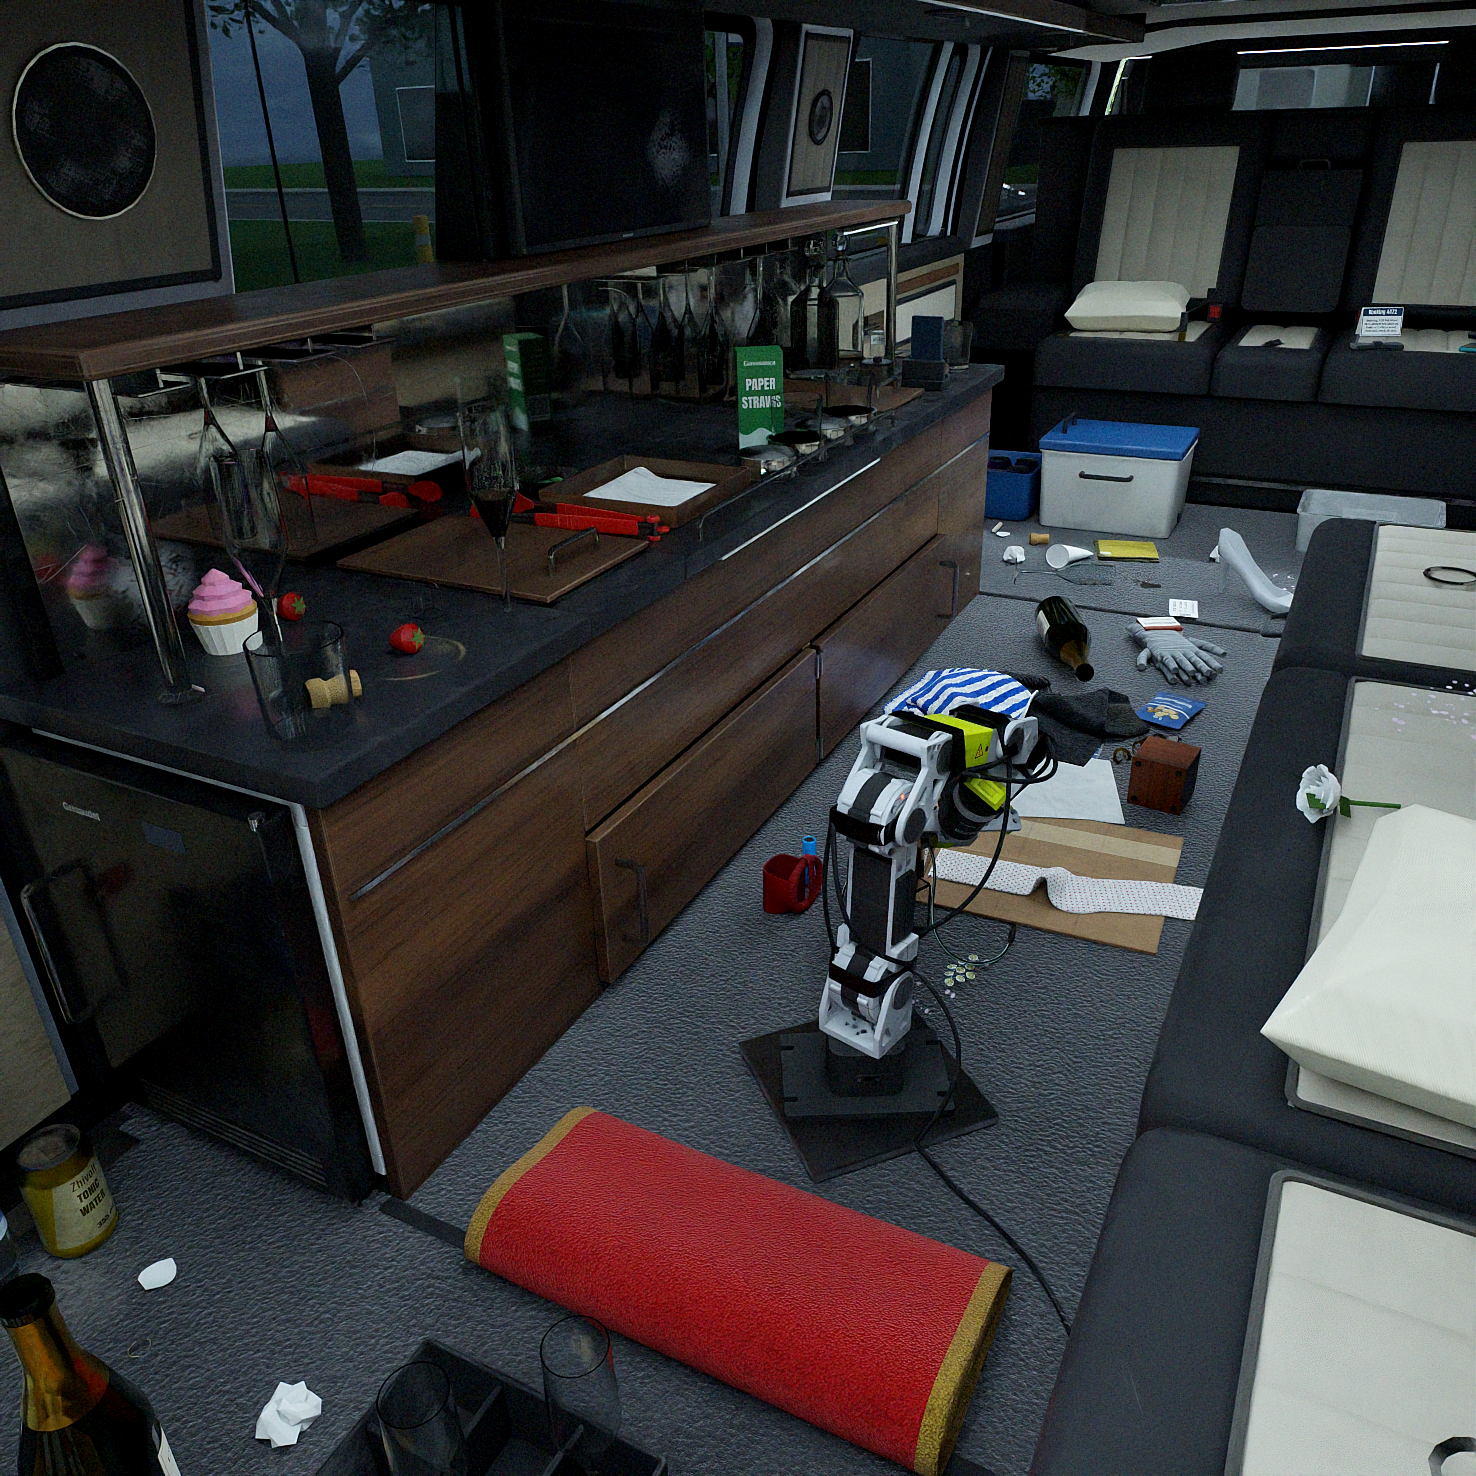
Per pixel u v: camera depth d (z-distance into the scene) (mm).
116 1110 1322
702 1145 1255
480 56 1393
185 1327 1080
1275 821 1084
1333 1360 617
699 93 1781
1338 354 2937
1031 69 3665
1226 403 3112
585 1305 1047
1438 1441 583
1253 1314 643
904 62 2806
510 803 1232
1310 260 3238
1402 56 3979
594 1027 1425
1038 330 3444
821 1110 1264
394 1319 1081
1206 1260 673
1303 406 3032
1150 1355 622
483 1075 1279
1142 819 1809
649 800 1456
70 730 1091
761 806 1765
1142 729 2047
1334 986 749
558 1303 1066
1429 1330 632
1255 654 2344
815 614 1863
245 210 1358
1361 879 896
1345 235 3191
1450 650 1413
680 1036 1407
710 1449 966
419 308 1237
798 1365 966
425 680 1122
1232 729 2063
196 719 1060
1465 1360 614
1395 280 3207
